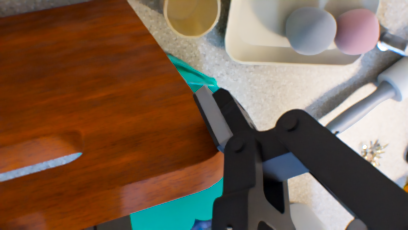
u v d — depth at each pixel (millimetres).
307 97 578
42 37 317
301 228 624
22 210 135
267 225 114
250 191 111
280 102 565
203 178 152
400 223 86
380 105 636
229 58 505
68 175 150
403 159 719
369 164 98
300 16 468
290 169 128
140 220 452
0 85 237
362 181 96
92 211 142
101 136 172
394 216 87
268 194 134
